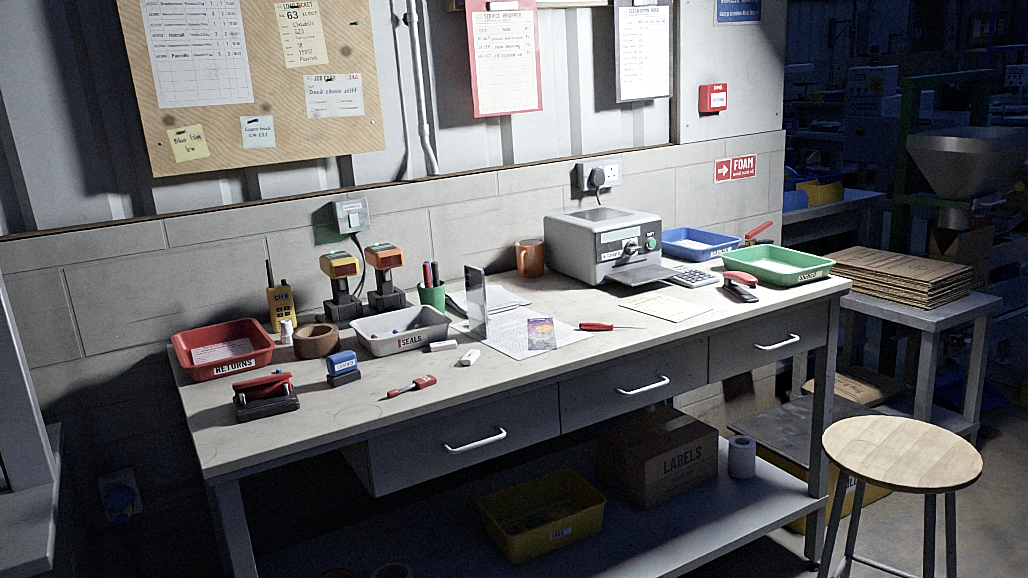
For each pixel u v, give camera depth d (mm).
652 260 2047
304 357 1628
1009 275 3318
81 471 1779
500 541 1938
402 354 1619
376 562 1957
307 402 1413
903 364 3499
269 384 1413
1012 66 5762
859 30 11326
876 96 4579
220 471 1212
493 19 2004
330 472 2102
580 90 2285
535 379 1483
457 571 1900
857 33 11352
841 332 3409
